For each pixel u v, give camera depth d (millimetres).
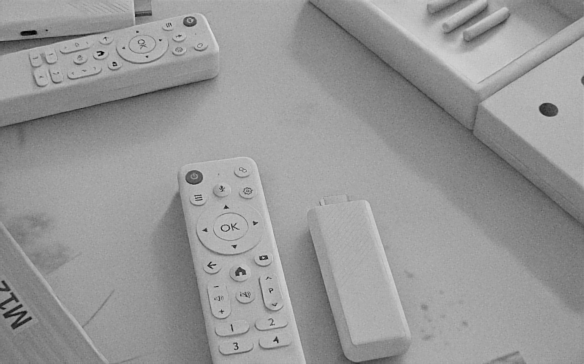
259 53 644
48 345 493
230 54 642
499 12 652
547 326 534
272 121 611
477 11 655
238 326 511
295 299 540
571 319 537
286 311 518
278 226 567
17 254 523
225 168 570
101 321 529
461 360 522
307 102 621
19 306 505
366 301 524
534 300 544
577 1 652
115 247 556
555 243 566
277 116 614
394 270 552
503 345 527
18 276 516
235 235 543
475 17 658
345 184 585
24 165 587
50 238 558
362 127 610
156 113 612
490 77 606
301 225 568
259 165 592
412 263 555
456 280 550
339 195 568
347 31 656
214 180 565
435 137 608
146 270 548
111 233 561
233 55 642
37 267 547
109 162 590
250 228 546
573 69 612
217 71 627
